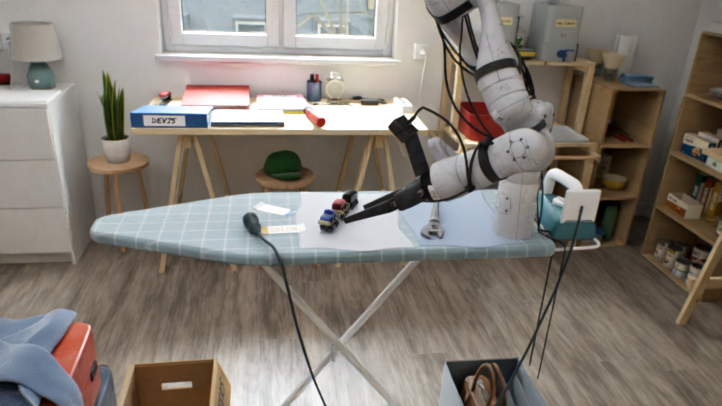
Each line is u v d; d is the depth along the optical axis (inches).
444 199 39.47
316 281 112.23
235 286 109.18
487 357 93.36
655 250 127.45
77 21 111.56
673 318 106.39
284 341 94.62
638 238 137.02
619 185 128.62
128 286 107.40
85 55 114.25
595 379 89.69
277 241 53.20
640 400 85.83
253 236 53.88
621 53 125.64
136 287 107.23
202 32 118.90
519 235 55.78
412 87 126.94
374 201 47.24
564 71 130.75
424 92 127.81
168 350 91.12
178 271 113.17
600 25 127.63
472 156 38.72
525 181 53.47
